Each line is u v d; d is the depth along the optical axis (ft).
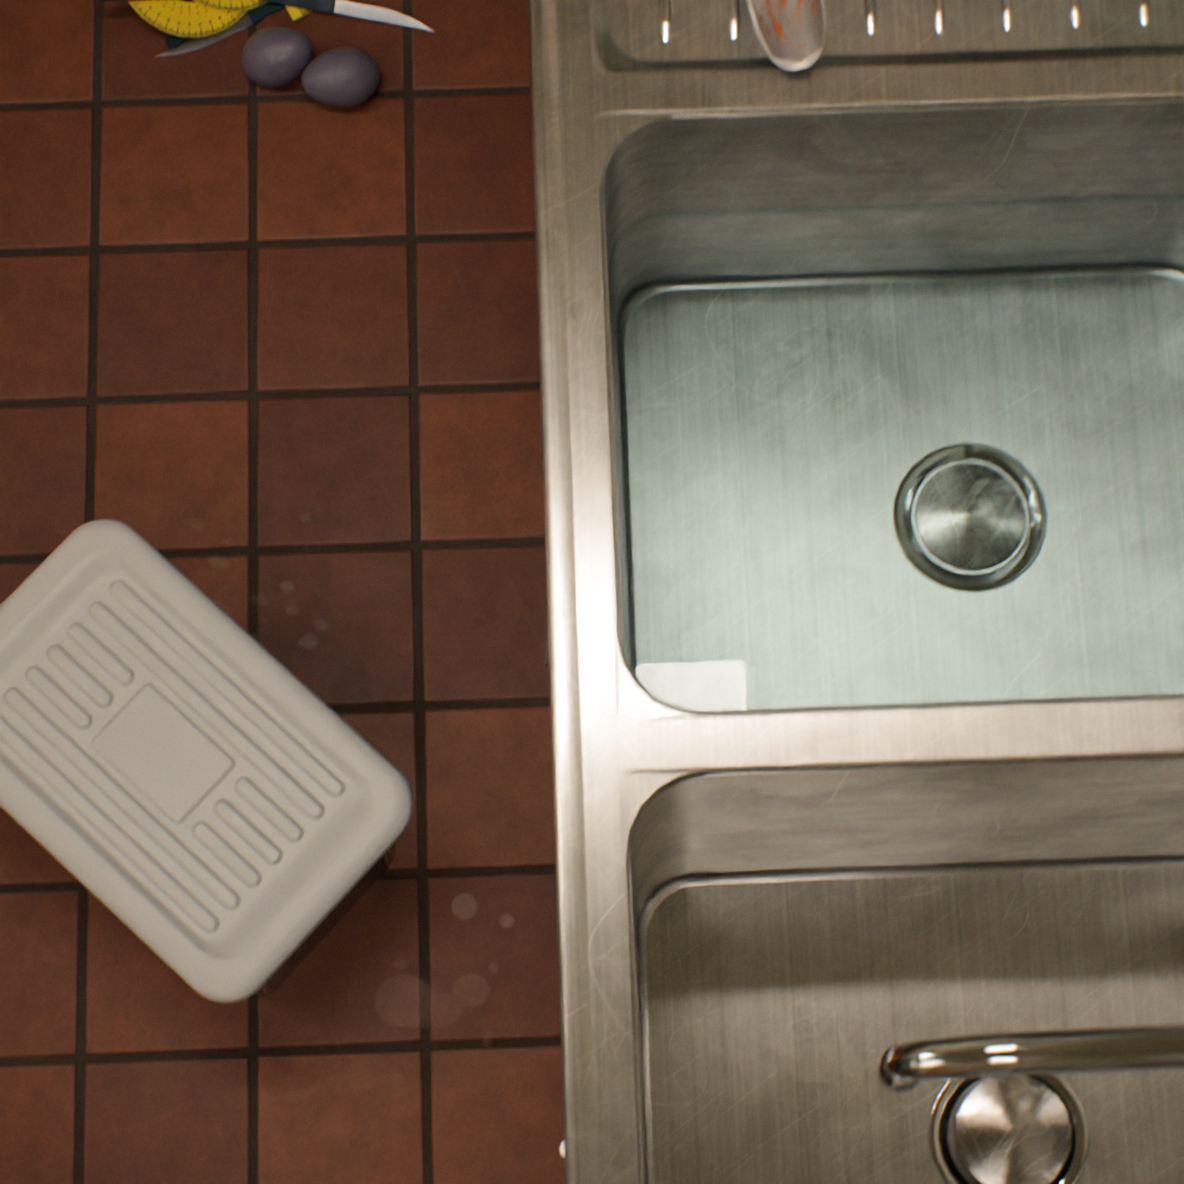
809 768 5.248
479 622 8.391
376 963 8.094
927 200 6.069
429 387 8.614
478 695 8.326
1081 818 5.751
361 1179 7.916
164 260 8.729
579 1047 5.086
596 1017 5.107
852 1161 6.006
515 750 8.278
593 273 5.532
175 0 8.881
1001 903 6.169
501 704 8.324
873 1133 6.023
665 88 5.650
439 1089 7.989
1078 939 6.147
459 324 8.670
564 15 5.697
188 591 7.628
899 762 5.248
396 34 8.958
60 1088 7.986
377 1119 7.964
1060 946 6.142
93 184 8.808
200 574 8.432
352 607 8.404
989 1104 5.962
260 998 8.064
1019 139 5.796
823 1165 6.003
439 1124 7.961
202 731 7.529
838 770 5.252
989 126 5.732
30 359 8.632
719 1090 6.049
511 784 8.249
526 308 8.686
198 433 8.563
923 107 5.648
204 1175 7.917
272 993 8.068
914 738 5.261
